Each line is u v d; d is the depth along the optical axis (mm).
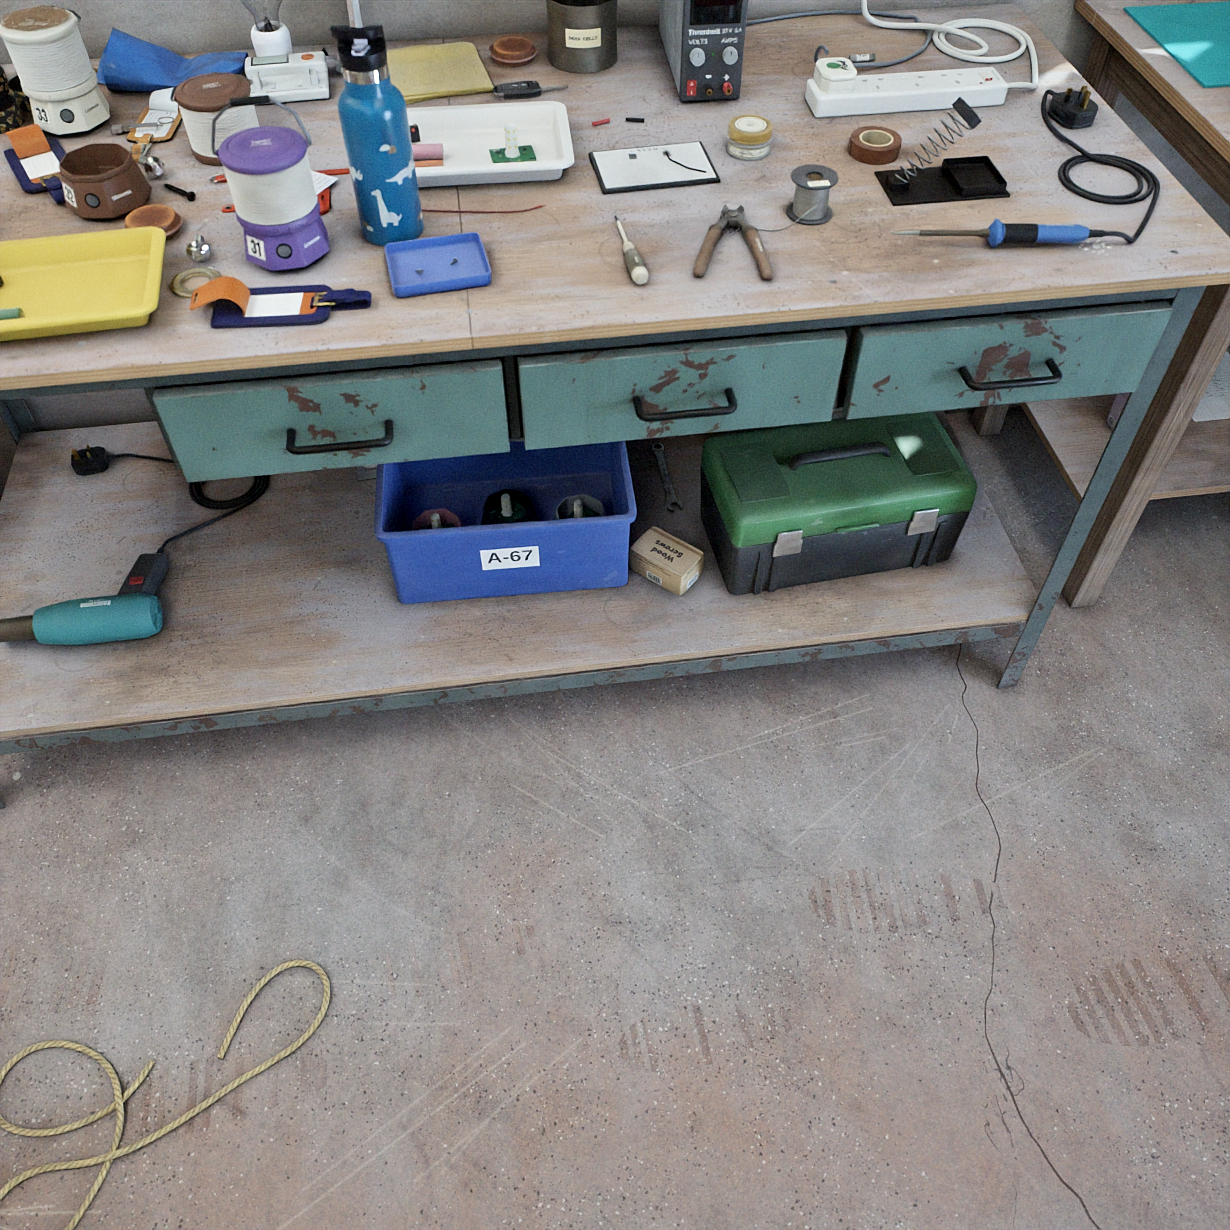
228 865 1700
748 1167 1425
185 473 1271
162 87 1512
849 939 1625
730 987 1578
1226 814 1760
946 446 1755
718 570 1826
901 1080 1496
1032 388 1360
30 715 1638
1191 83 1527
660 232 1299
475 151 1417
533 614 1765
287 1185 1411
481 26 1644
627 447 2022
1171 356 1377
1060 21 1764
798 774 1806
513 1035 1534
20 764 1816
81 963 1598
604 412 1291
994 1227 1381
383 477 1724
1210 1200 1401
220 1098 1480
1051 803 1772
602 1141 1446
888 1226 1382
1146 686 1922
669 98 1518
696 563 1774
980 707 1894
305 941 1621
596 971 1593
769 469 1720
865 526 1707
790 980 1585
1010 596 1790
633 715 1882
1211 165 1533
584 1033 1536
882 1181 1415
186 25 1585
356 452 1284
